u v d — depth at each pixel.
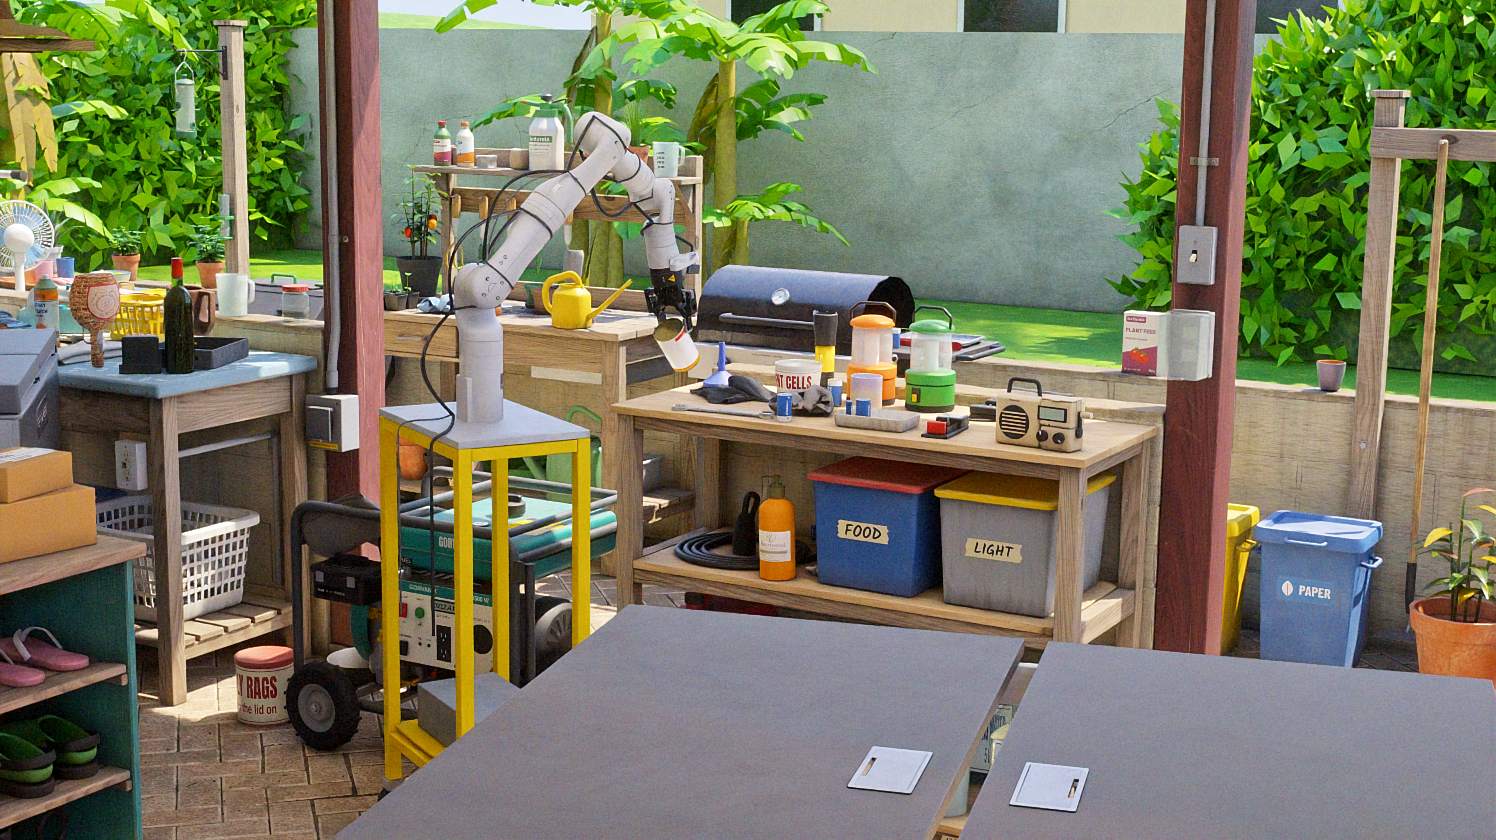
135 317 5.785
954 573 4.321
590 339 6.668
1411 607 5.531
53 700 3.687
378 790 4.775
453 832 2.531
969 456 4.225
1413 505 5.793
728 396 4.715
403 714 4.951
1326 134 11.631
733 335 6.493
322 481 5.731
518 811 2.604
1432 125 11.273
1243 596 6.029
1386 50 11.416
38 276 8.187
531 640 4.764
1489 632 5.377
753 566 4.606
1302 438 6.075
